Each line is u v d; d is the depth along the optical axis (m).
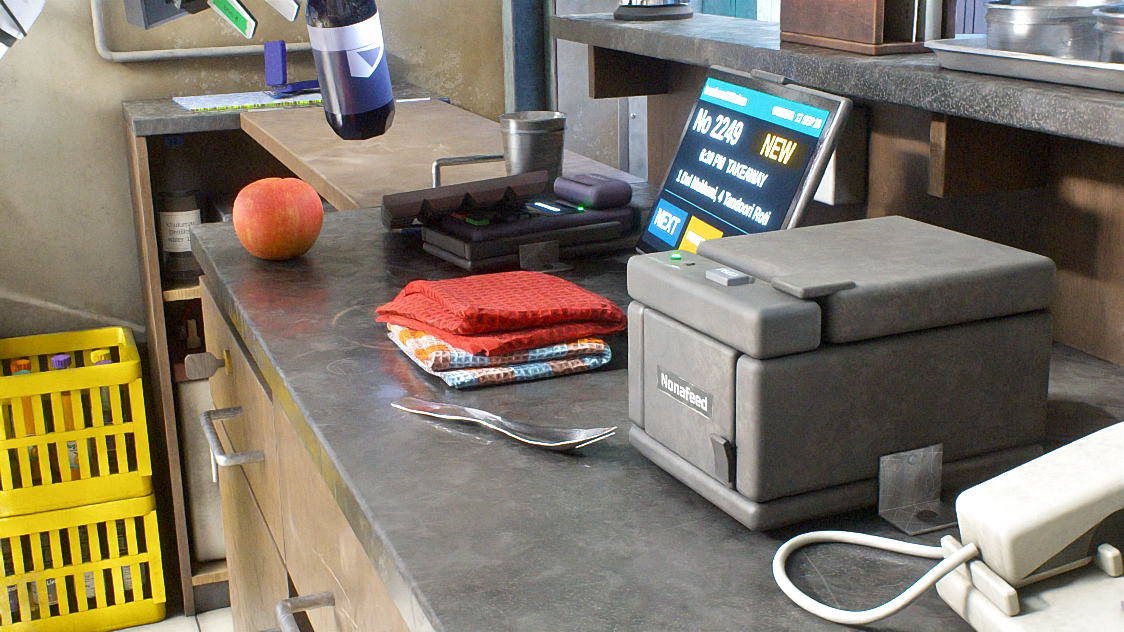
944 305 0.724
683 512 0.751
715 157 1.069
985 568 0.601
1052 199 1.016
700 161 1.093
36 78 2.557
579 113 2.622
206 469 2.608
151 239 2.425
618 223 1.324
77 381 2.432
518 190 1.201
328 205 2.548
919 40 1.082
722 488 0.735
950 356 0.734
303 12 2.694
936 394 0.737
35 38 2.540
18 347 2.627
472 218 1.287
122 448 2.494
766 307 0.685
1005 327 0.746
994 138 0.993
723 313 0.706
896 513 0.738
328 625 0.961
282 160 2.053
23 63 2.543
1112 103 0.783
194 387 2.561
